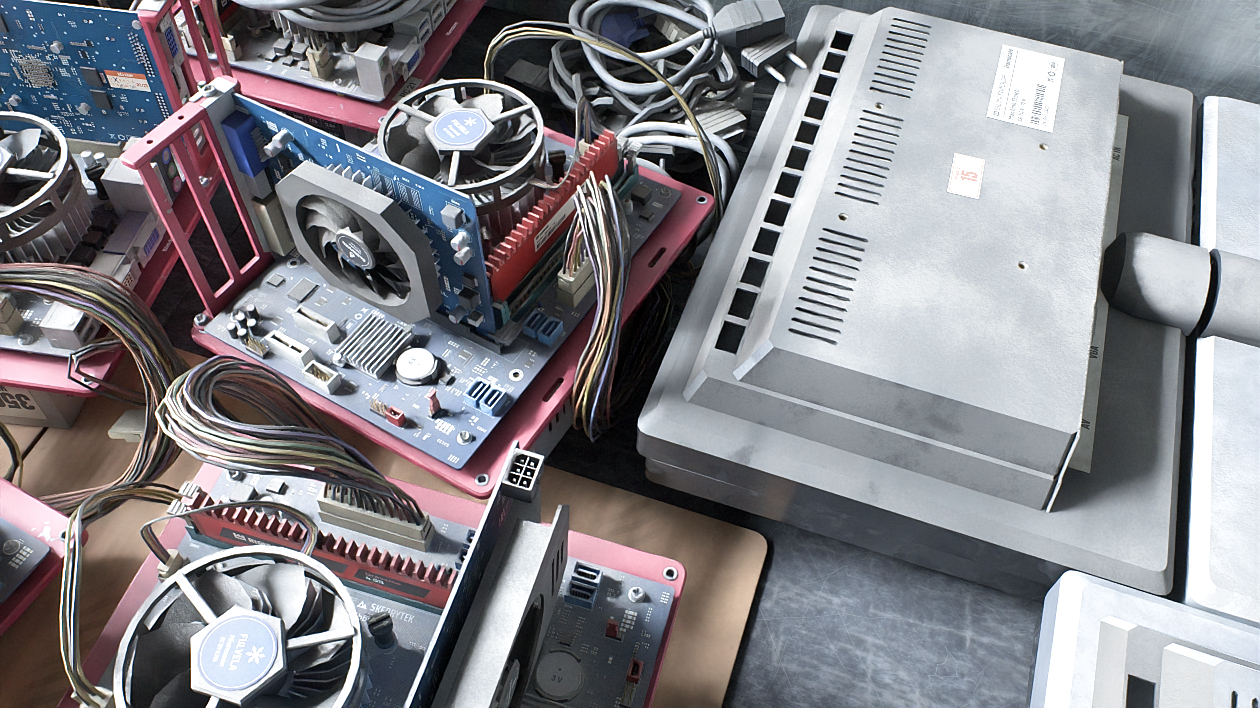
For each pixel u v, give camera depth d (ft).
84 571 1.947
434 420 1.778
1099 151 2.070
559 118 2.605
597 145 2.002
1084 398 1.865
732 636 1.906
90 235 1.972
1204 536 1.718
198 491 1.584
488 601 1.237
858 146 2.060
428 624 1.564
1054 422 1.693
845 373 1.750
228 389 1.646
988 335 1.794
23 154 1.919
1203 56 2.396
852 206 1.964
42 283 1.683
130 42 1.907
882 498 1.752
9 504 1.694
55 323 1.794
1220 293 1.936
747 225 2.090
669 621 1.618
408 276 1.699
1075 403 1.716
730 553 2.003
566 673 1.519
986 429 1.717
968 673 1.890
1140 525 1.720
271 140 1.774
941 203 1.975
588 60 2.459
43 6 1.874
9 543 1.621
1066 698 1.552
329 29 2.189
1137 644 1.548
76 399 2.124
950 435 1.738
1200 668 1.476
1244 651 1.597
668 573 1.679
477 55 2.866
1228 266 1.965
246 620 1.349
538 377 1.863
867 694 1.863
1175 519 1.751
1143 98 2.350
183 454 2.098
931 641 1.924
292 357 1.833
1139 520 1.725
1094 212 1.972
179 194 2.116
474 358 1.856
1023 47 2.256
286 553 1.416
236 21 2.406
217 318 1.913
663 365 1.907
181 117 1.698
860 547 2.031
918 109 2.129
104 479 2.061
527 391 1.845
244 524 1.515
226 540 1.580
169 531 1.651
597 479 2.104
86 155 2.100
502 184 1.871
